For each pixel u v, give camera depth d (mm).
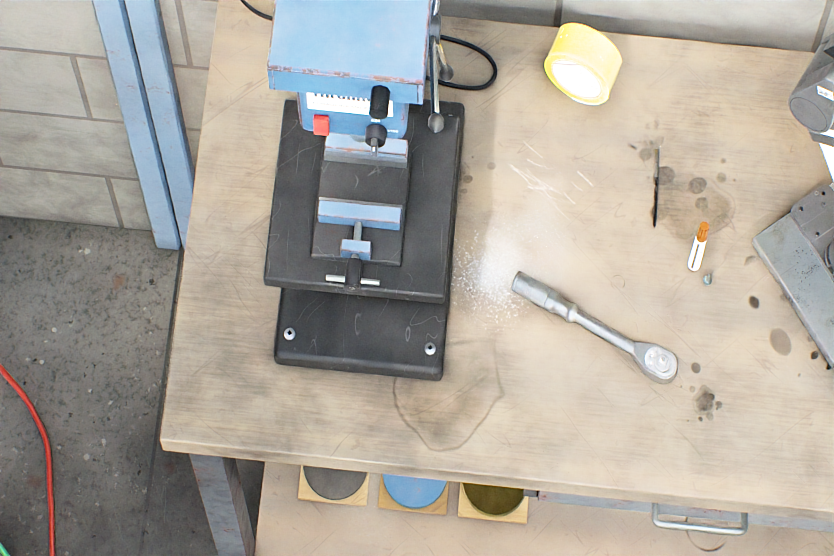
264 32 2983
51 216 3826
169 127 3404
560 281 2846
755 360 2806
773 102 2945
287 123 2655
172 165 3524
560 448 2761
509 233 2872
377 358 2768
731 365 2803
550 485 2757
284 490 3430
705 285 2843
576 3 2997
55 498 3655
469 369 2801
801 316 2816
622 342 2791
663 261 2857
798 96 2517
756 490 2741
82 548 3622
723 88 2952
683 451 2760
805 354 2809
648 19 3014
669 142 2922
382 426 2771
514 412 2779
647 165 2909
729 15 2982
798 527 2902
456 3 3032
